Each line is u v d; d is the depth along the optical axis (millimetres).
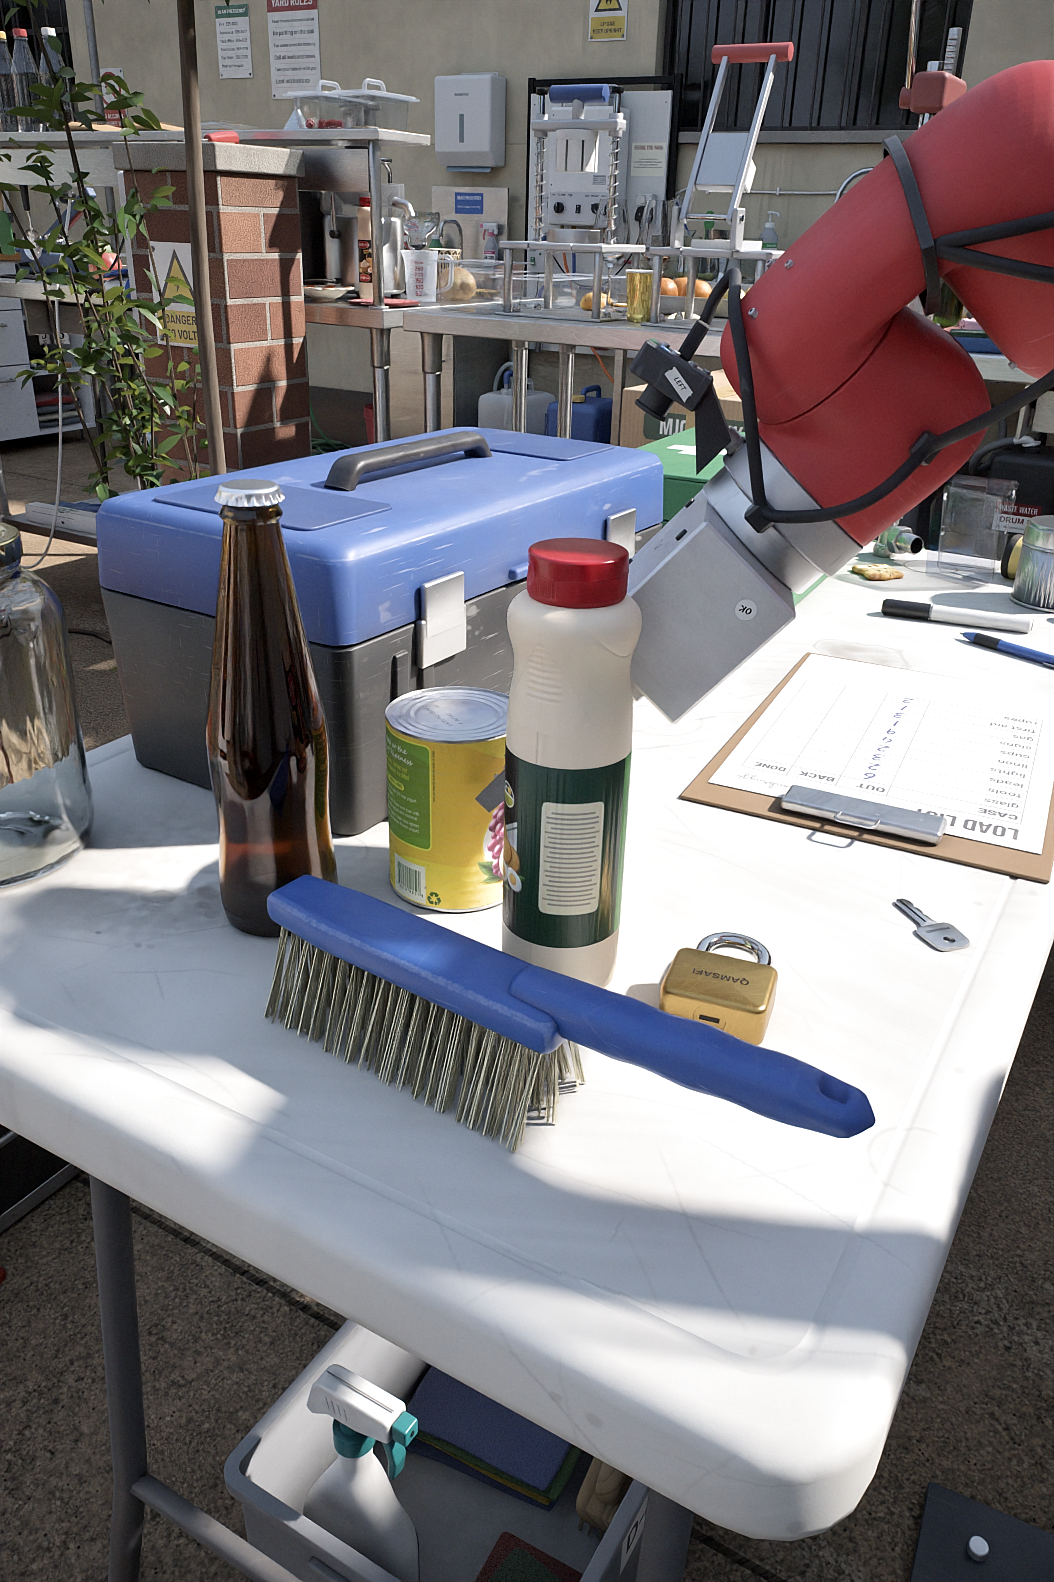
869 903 656
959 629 1117
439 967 482
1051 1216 1431
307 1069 515
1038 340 476
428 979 481
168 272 2417
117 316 1951
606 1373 385
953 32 2005
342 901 528
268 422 2558
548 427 4893
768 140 4509
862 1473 373
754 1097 409
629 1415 380
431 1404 1145
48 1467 1110
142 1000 556
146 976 574
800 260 483
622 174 4754
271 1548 943
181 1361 1216
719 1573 1040
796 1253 430
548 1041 453
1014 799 774
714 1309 407
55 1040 527
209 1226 471
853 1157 475
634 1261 424
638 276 2346
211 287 2380
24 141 2855
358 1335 1057
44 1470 1107
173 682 732
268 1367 1213
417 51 5127
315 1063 518
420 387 5136
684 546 508
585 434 4823
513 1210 445
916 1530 1080
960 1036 549
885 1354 394
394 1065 506
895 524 1341
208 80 5716
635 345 2253
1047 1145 1543
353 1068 516
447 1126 485
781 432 520
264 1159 465
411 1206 447
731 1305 408
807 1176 465
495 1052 529
